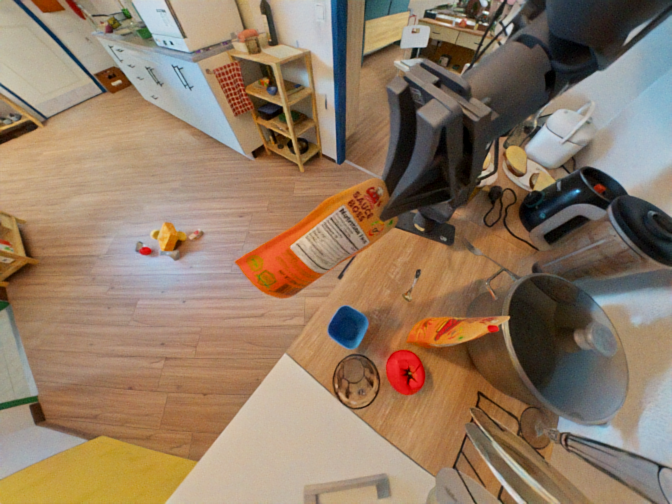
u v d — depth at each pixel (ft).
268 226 4.831
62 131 7.288
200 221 4.871
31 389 2.874
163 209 5.054
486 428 0.820
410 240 1.614
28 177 5.772
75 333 3.418
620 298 1.066
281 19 3.512
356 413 1.042
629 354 0.871
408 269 1.485
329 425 1.011
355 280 1.434
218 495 0.835
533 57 0.304
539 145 2.050
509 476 0.695
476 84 0.350
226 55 3.843
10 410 2.497
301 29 3.467
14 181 5.671
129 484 1.939
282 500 0.842
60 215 4.917
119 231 4.675
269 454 0.936
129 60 5.483
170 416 2.896
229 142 5.656
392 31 10.599
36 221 4.797
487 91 0.344
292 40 3.751
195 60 3.462
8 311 3.522
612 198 1.245
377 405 1.062
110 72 8.532
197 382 3.172
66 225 4.743
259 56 3.489
